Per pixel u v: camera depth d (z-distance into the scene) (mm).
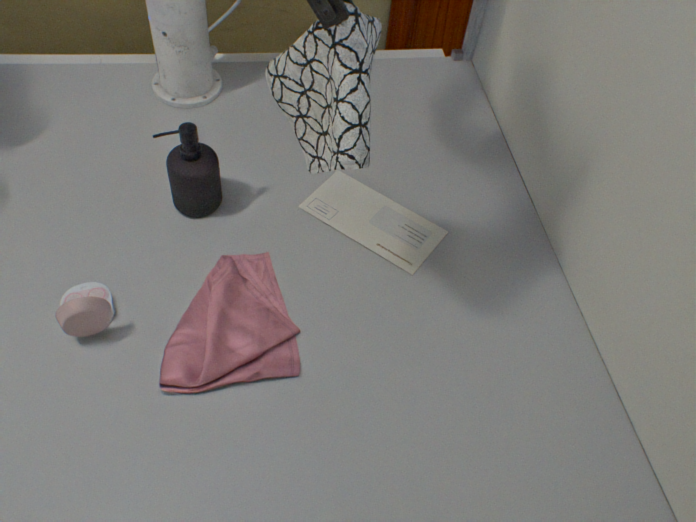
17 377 868
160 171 1117
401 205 1108
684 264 761
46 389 860
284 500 792
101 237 1020
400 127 1233
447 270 1027
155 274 983
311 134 820
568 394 908
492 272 1031
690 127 738
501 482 825
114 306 944
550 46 1040
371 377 901
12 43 2052
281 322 938
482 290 1008
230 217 1064
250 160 1149
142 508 776
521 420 878
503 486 822
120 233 1027
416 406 879
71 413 842
